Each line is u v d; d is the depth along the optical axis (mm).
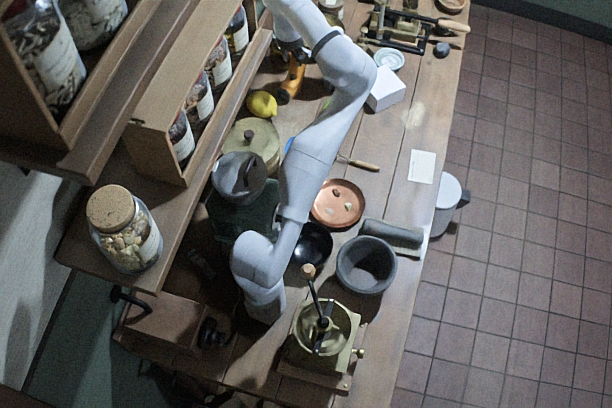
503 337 2207
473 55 2966
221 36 954
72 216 971
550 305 2268
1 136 597
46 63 524
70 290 1016
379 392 1266
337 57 1059
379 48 1789
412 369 2152
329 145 1083
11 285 819
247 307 1294
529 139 2689
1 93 511
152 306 1251
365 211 1498
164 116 859
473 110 2776
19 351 872
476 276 2340
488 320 2243
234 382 1280
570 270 2343
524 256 2381
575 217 2473
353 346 1307
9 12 454
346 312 1173
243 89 1099
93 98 602
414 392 2108
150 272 912
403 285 1396
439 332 2225
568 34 3079
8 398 834
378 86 1626
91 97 597
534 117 2760
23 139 589
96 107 613
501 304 2276
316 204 1506
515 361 2154
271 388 1273
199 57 919
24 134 577
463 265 2366
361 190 1529
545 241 2415
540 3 3003
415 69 1745
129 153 942
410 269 1416
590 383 2091
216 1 990
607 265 2350
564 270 2344
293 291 1391
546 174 2588
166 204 974
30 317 892
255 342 1328
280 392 1269
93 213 796
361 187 1534
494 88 2850
